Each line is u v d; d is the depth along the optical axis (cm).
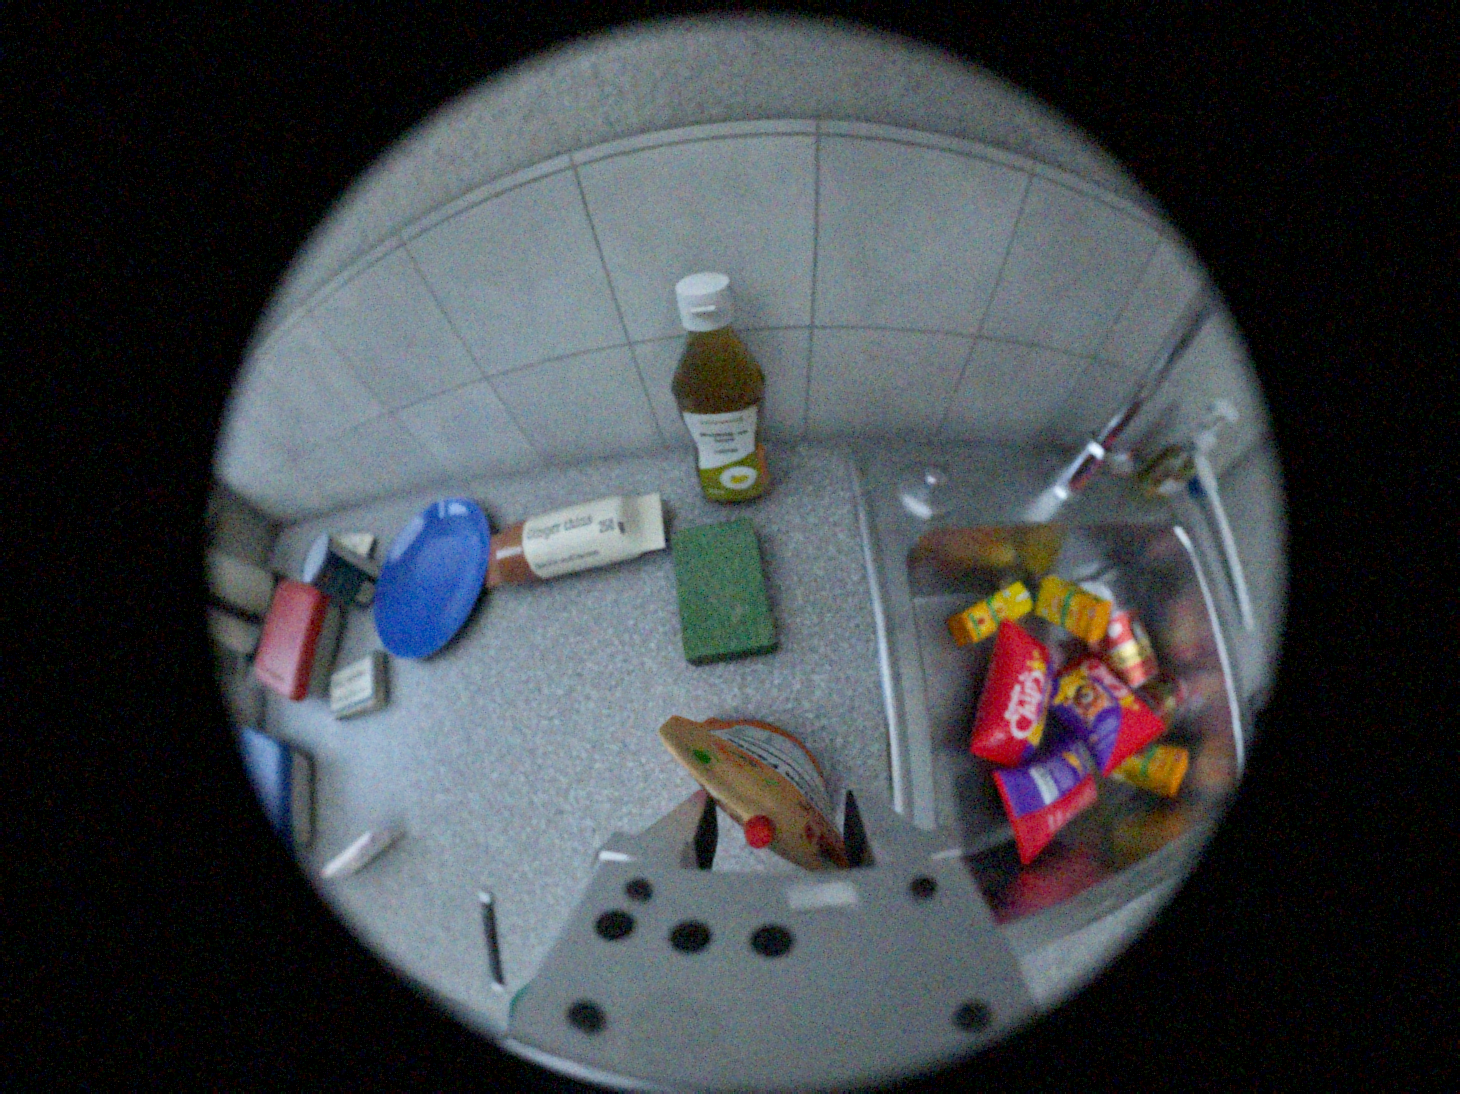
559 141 13.6
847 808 11.2
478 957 18.9
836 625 31.7
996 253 19.8
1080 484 32.3
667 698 30.0
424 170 12.1
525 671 31.5
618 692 30.4
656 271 22.9
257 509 39.0
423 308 21.2
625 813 26.0
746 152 15.5
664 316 26.5
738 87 12.0
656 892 6.2
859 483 37.1
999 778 33.3
